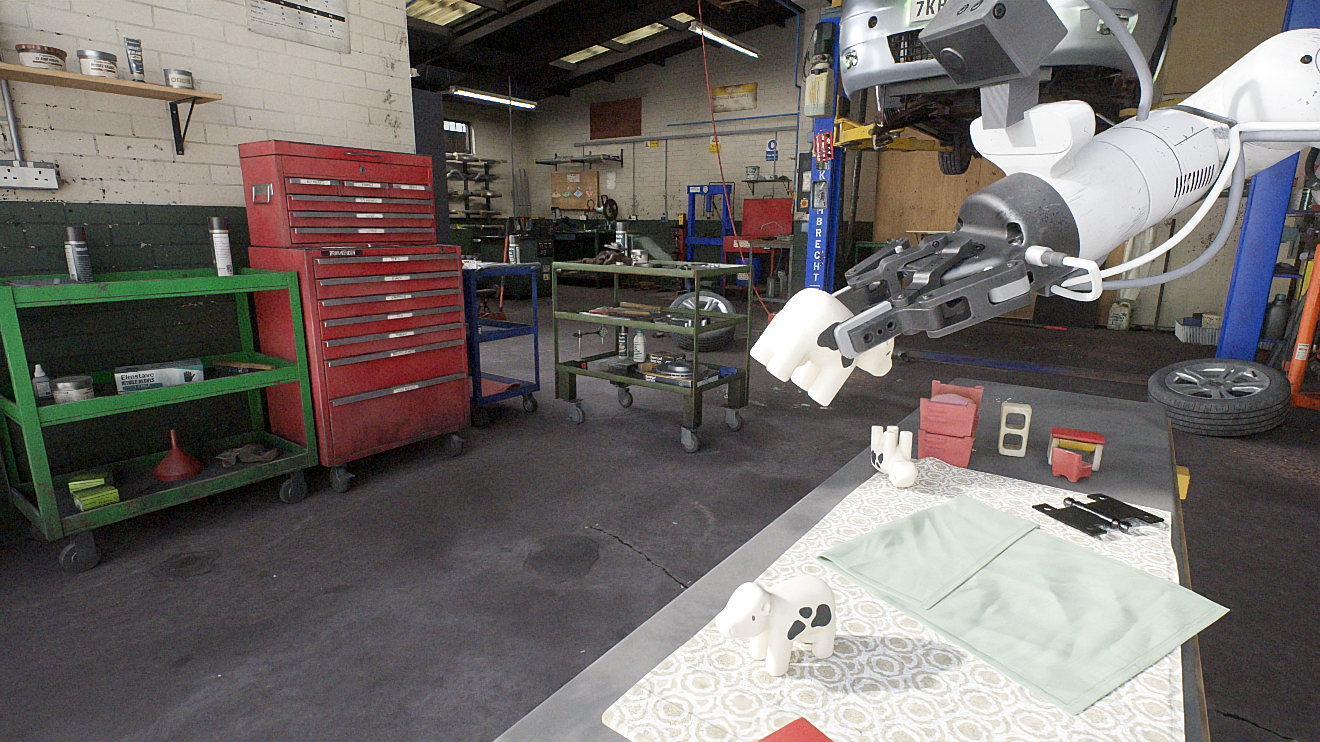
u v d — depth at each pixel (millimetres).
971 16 362
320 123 2834
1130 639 527
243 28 2552
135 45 2197
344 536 2287
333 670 1608
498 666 1629
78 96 2193
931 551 664
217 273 2507
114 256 2328
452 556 2160
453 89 9144
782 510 2535
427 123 4091
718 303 5815
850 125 5458
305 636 1738
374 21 2962
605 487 2735
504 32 8486
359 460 3010
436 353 2867
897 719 442
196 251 2528
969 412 888
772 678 479
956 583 605
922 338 6436
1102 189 395
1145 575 625
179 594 1924
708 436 3405
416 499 2597
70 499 2175
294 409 2617
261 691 1534
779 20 8791
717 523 2419
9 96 2048
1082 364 5299
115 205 2311
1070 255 403
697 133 9974
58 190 2185
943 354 5468
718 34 7724
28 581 1984
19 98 2081
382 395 2655
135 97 2314
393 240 2796
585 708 454
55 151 2166
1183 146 399
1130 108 4000
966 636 529
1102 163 400
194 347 2567
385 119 3067
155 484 2305
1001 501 794
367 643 1712
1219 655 1702
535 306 3660
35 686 1542
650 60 9829
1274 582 2058
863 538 674
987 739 425
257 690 1537
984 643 520
